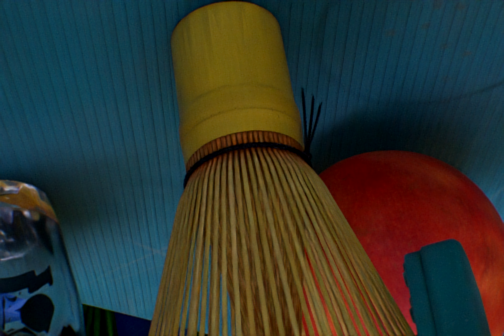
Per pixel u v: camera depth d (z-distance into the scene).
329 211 0.201
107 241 0.329
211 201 0.200
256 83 0.220
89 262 0.340
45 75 0.248
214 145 0.213
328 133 0.291
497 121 0.299
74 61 0.245
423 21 0.251
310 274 0.228
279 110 0.219
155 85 0.258
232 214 0.195
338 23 0.247
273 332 0.197
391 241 0.251
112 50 0.243
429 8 0.247
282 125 0.217
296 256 0.207
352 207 0.258
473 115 0.294
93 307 0.642
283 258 0.204
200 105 0.220
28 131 0.268
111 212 0.313
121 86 0.257
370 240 0.252
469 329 0.159
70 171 0.288
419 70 0.270
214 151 0.211
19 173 0.285
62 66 0.246
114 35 0.239
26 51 0.239
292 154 0.214
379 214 0.255
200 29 0.230
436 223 0.254
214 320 0.177
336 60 0.260
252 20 0.232
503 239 0.267
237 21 0.230
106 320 0.637
